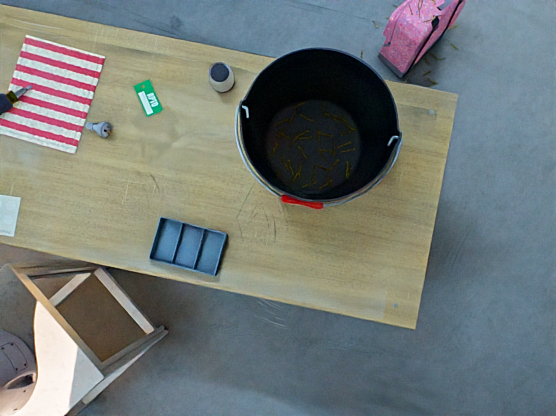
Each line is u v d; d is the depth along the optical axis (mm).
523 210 2145
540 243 2134
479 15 2208
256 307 2124
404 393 2094
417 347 2107
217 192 1255
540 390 2090
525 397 2089
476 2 2212
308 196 1123
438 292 2123
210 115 1269
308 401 2095
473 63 2192
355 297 1233
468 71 2190
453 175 2158
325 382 2100
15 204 1256
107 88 1276
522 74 2187
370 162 1155
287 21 2213
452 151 2165
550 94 2180
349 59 1058
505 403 2088
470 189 2153
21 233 1251
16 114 1267
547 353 2101
